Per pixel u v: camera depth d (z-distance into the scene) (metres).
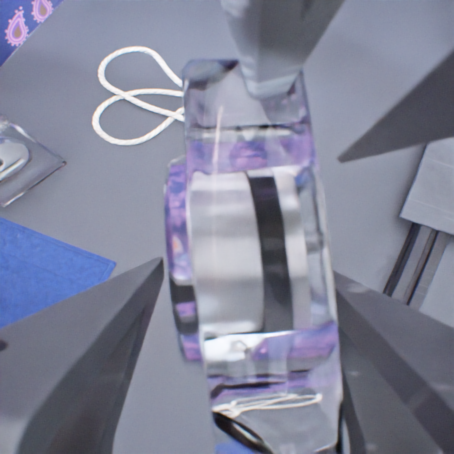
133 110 0.571
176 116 0.544
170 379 0.464
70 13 0.643
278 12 0.053
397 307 0.080
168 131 0.557
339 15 0.603
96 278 0.501
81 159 0.554
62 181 0.546
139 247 0.513
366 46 0.582
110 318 0.072
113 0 0.645
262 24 0.053
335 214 0.510
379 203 0.510
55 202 0.538
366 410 0.078
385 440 0.072
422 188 0.465
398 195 0.511
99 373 0.082
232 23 0.057
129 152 0.552
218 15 0.617
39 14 0.625
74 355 0.058
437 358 0.060
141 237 0.517
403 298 0.437
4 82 0.607
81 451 0.069
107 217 0.527
